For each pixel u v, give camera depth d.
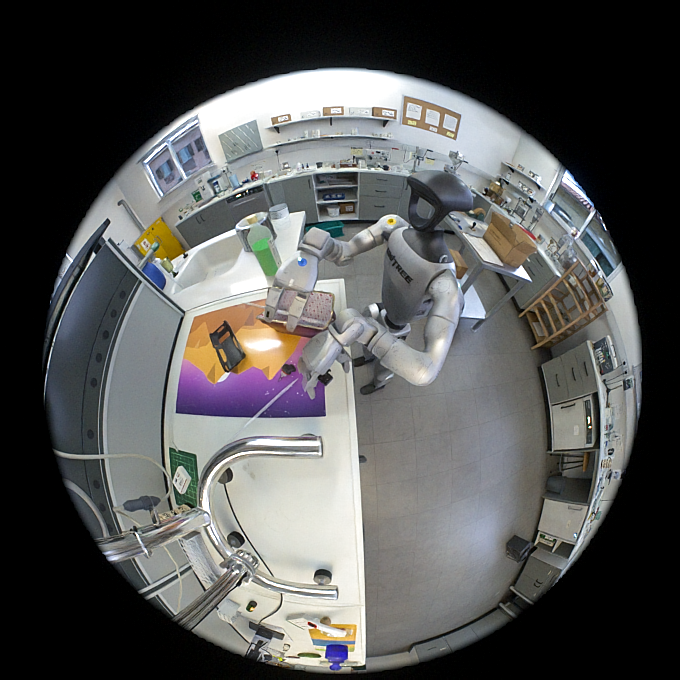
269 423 0.446
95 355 0.149
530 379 1.319
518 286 0.800
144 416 0.353
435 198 0.179
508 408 1.253
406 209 1.741
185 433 0.435
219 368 0.497
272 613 0.189
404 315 0.492
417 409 1.311
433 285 0.321
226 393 0.472
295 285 0.318
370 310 0.770
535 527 0.687
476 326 1.440
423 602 0.615
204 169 0.857
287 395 0.466
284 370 0.454
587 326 0.626
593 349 0.451
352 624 0.178
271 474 0.405
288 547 0.332
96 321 0.139
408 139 0.886
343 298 0.552
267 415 0.451
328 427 0.440
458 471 1.134
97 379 0.158
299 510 0.373
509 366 1.378
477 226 0.845
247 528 0.347
